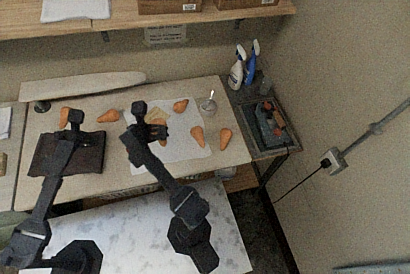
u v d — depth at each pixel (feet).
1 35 2.552
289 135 4.280
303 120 4.108
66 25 2.685
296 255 5.207
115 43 3.827
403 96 2.415
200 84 4.751
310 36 3.573
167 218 3.855
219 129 4.212
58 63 3.877
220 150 3.991
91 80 3.980
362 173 3.086
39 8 2.817
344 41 2.995
